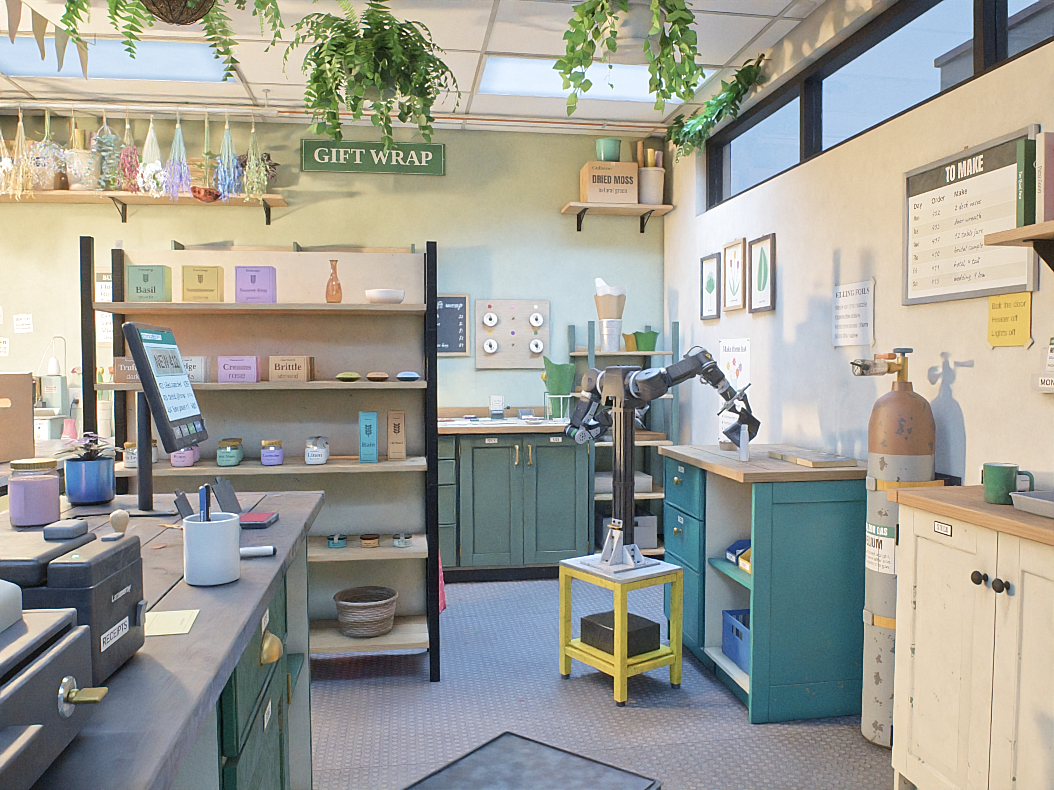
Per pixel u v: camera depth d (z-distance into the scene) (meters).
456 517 4.682
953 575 2.063
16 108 4.741
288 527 1.673
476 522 4.692
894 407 2.611
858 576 2.897
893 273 2.947
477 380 5.374
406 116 3.491
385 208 5.238
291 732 2.149
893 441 2.602
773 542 2.840
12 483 1.660
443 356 5.333
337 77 3.236
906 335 2.874
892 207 2.946
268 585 1.243
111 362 5.017
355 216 5.211
